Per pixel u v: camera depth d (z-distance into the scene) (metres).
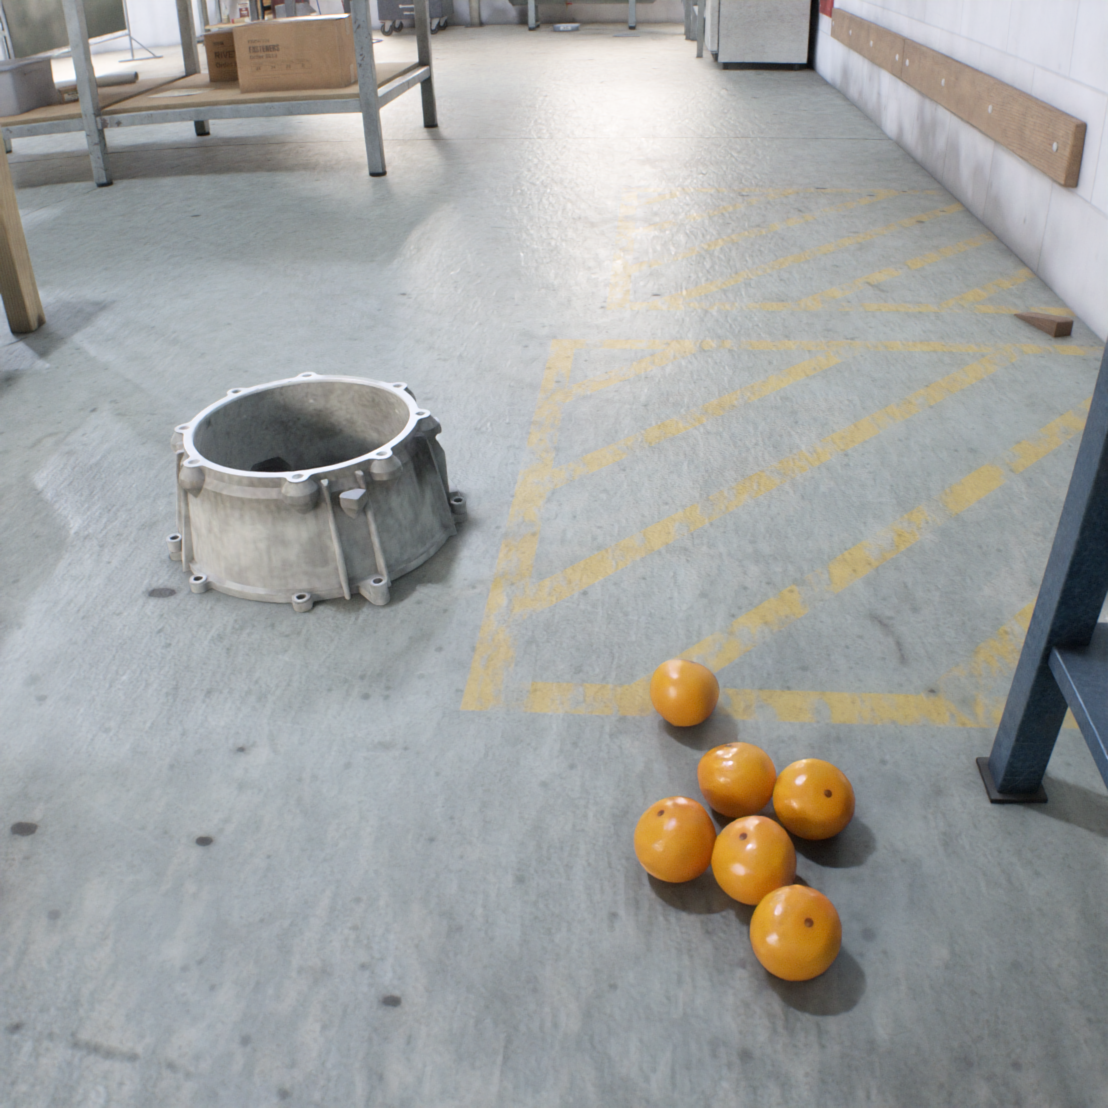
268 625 1.155
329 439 1.456
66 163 3.714
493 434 1.575
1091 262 1.921
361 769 0.956
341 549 1.175
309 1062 0.701
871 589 1.194
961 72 2.645
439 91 4.823
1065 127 1.948
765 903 0.747
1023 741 0.868
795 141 3.573
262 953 0.782
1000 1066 0.680
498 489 1.422
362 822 0.899
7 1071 0.678
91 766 0.961
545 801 0.917
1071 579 0.771
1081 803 0.896
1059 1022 0.706
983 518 1.329
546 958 0.777
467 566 1.253
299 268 2.353
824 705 1.021
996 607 1.158
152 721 1.017
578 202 2.844
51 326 2.066
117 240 2.641
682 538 1.301
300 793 0.931
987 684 1.043
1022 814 0.889
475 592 1.204
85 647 1.124
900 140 3.481
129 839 0.882
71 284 2.318
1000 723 0.905
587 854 0.864
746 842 0.792
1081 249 1.969
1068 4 1.948
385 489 1.194
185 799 0.925
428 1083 0.688
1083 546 0.753
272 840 0.882
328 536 1.172
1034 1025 0.706
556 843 0.875
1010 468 1.446
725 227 2.588
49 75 3.449
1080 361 1.791
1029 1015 0.714
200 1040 0.712
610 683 1.056
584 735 0.990
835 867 0.846
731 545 1.284
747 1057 0.701
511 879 0.843
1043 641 0.811
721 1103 0.671
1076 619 0.792
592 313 2.048
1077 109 1.949
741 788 0.856
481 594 1.200
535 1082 0.689
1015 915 0.795
